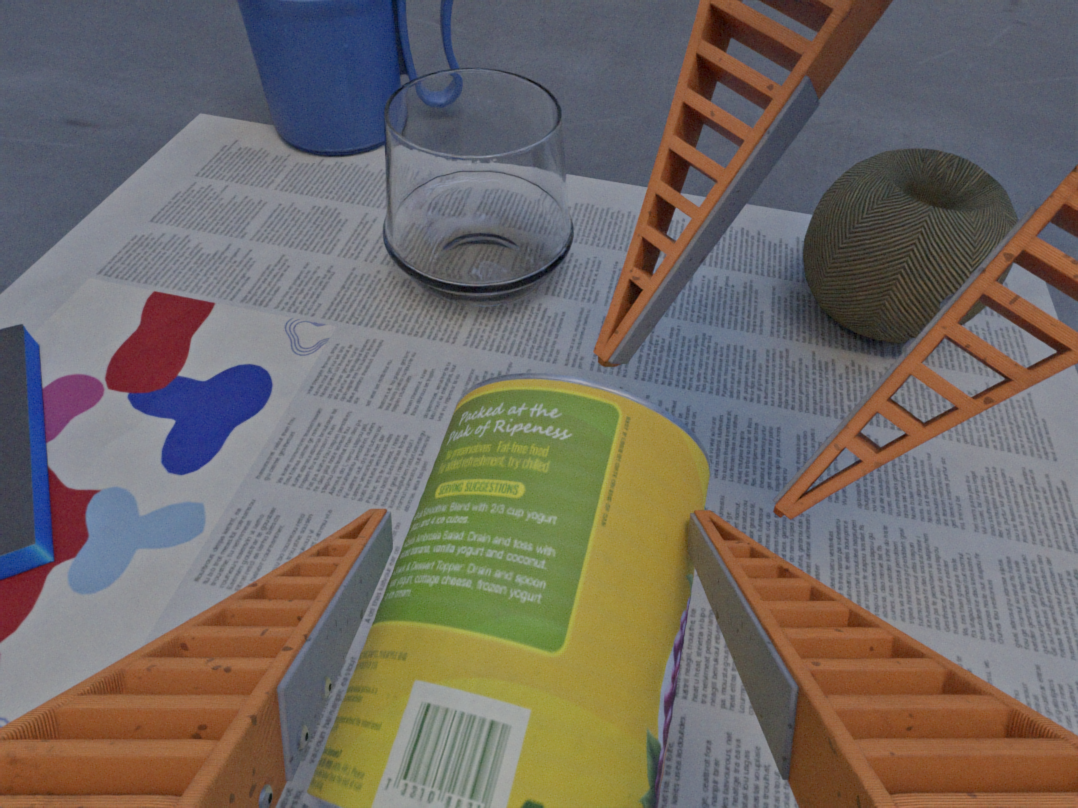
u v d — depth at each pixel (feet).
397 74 1.382
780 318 1.155
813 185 1.413
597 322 1.129
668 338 1.113
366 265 1.192
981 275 0.396
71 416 0.963
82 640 0.771
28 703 0.727
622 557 0.499
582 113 1.553
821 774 0.292
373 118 1.363
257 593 0.405
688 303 1.168
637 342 0.529
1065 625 0.835
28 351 0.990
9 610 0.788
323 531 0.869
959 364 1.106
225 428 0.962
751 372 1.075
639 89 1.636
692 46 0.467
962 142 1.549
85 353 1.037
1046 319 0.383
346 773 0.440
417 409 0.999
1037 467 0.983
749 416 1.019
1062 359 0.380
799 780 0.316
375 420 0.983
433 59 1.684
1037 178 1.468
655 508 0.531
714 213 0.471
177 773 0.269
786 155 1.481
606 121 1.536
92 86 1.530
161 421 0.964
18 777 0.269
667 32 1.842
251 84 1.568
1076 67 1.821
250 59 1.642
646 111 1.572
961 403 0.406
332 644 0.386
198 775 0.256
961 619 0.834
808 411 1.030
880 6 0.450
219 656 0.356
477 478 0.531
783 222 1.326
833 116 1.597
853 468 0.438
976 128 1.592
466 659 0.450
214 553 0.844
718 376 1.066
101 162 1.350
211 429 0.960
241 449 0.941
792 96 0.441
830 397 1.049
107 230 1.220
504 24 1.827
